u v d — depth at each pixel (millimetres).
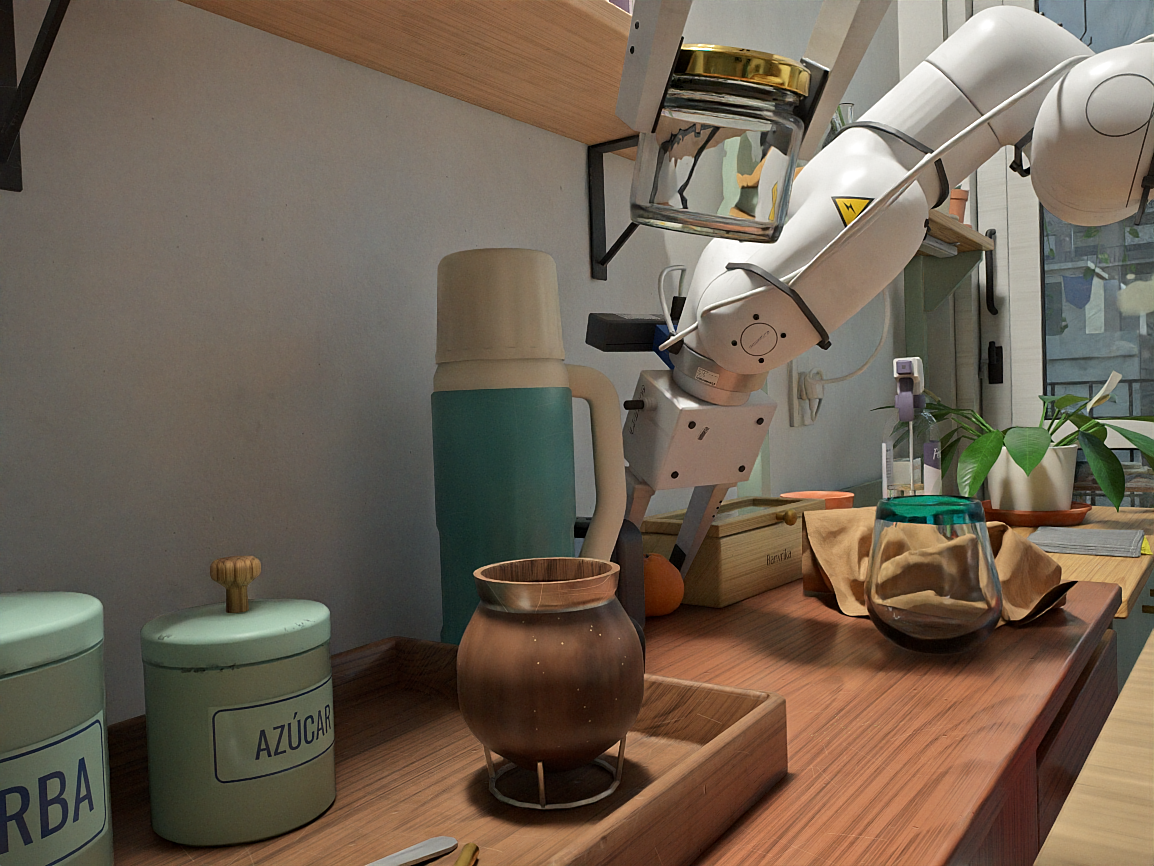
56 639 309
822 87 334
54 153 520
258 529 623
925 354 1722
